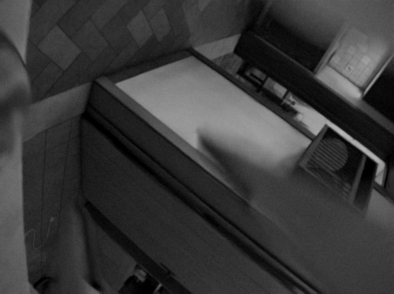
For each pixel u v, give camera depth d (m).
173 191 2.714
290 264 1.710
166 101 2.111
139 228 2.459
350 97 3.456
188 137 1.937
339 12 0.063
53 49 1.538
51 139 1.992
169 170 1.915
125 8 1.784
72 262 0.079
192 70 2.526
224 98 2.403
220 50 3.386
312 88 3.394
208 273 2.180
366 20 0.061
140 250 2.952
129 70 2.197
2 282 0.602
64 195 2.593
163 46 2.410
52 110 1.830
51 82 1.676
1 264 0.558
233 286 2.073
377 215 0.054
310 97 3.445
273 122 2.422
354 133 3.317
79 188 2.748
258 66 3.625
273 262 1.754
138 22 1.970
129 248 2.916
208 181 1.786
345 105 3.270
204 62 2.676
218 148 0.095
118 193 2.353
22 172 1.933
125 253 2.889
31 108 1.668
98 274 0.079
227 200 1.768
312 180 0.069
